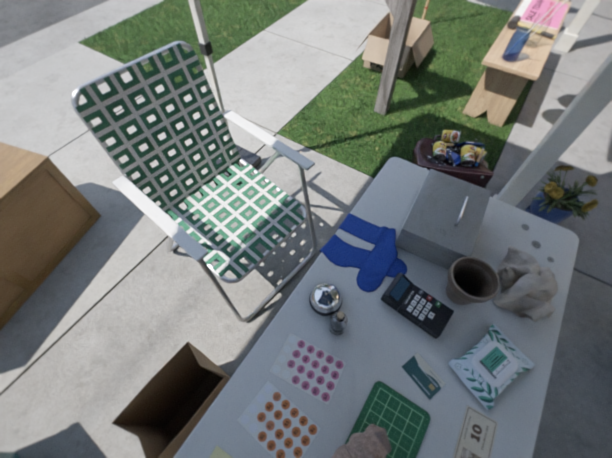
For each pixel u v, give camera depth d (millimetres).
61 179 1584
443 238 823
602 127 2332
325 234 1815
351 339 771
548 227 952
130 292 1619
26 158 1479
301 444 655
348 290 840
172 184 1360
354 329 784
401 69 2527
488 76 2141
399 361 744
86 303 1587
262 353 753
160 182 1320
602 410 1340
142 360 1441
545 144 1378
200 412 983
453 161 1952
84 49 2897
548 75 2697
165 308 1574
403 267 875
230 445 654
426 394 705
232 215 1399
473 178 1891
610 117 2395
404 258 893
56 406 1340
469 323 793
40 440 1275
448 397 703
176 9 3301
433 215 863
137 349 1467
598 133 2296
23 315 1552
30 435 1284
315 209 1912
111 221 1859
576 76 2690
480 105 2301
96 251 1749
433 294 835
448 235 828
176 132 1293
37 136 2256
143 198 1158
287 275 1674
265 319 1546
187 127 1318
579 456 1253
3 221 1395
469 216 862
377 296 831
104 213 1890
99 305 1581
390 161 1100
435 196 900
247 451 648
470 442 658
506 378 698
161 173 1310
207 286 1639
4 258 1443
